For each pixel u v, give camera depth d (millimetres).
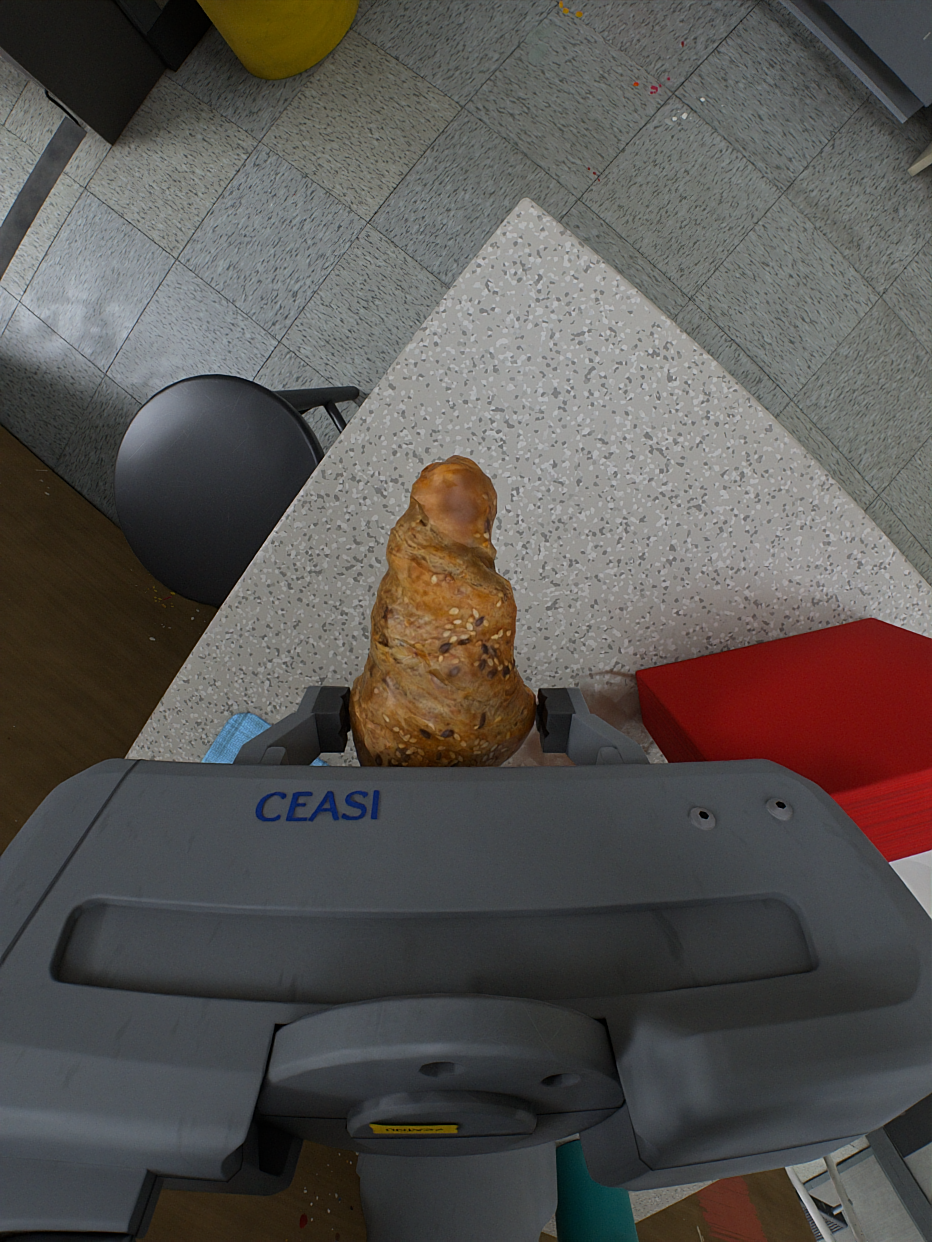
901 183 790
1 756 473
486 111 804
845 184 799
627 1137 66
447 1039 54
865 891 81
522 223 214
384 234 864
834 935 76
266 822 98
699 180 816
